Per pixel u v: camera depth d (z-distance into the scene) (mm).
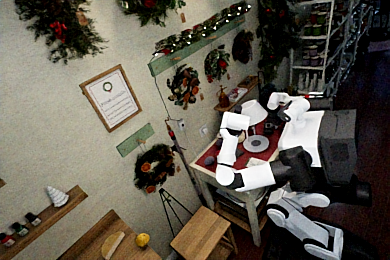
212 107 1748
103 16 994
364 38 3758
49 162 973
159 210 1575
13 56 801
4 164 857
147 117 1306
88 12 946
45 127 929
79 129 1034
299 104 939
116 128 1159
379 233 1647
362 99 2923
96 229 1205
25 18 777
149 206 1492
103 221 1226
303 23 2696
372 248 1289
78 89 989
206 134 1726
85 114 1038
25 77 841
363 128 2513
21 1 751
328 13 2219
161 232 1649
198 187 1713
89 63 998
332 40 2619
